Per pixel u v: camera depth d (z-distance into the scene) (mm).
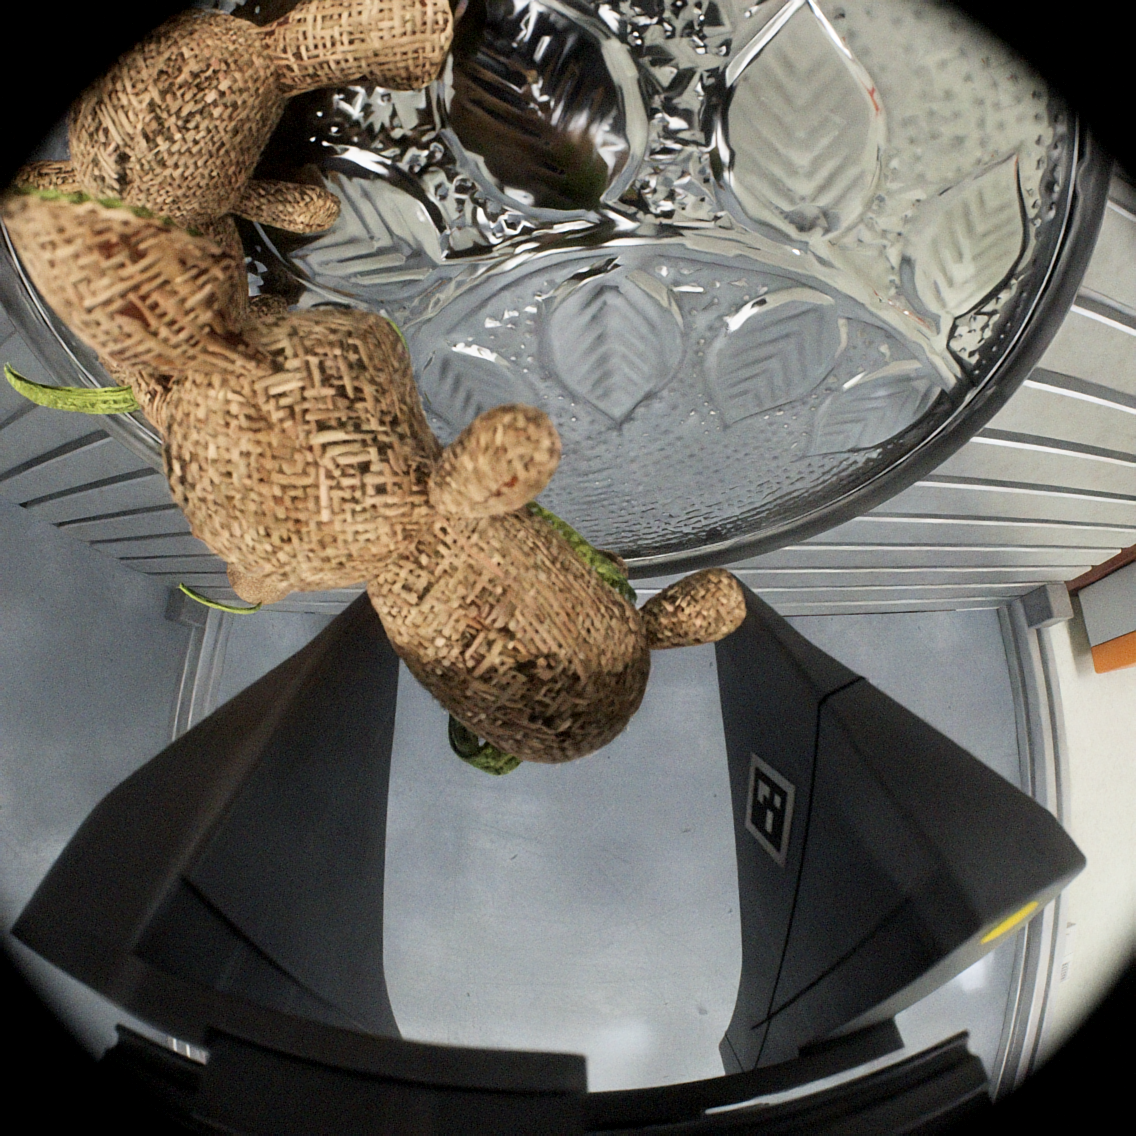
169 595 418
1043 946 216
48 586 265
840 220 89
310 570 58
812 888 53
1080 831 471
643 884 345
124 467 199
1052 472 169
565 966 321
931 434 162
